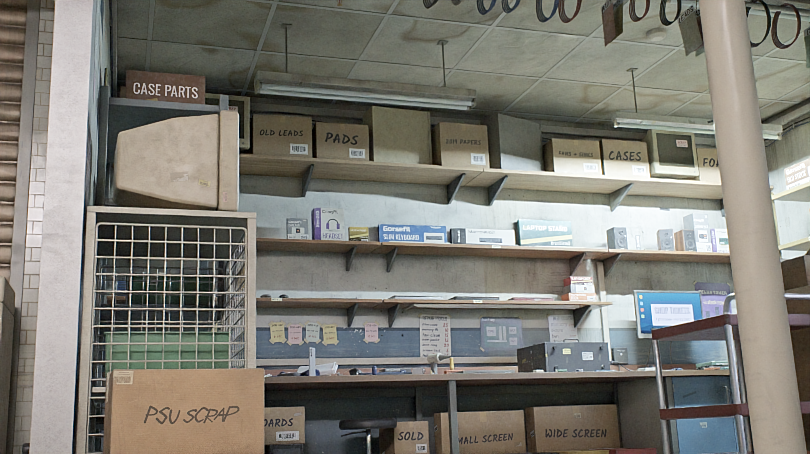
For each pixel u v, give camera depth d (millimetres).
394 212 5832
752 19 4888
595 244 6240
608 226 6307
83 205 2370
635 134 6523
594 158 5997
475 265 5922
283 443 4787
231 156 2736
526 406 5801
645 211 6431
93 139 2876
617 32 3890
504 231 5986
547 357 5285
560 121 6385
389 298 5513
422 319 5716
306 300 5238
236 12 4585
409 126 5707
